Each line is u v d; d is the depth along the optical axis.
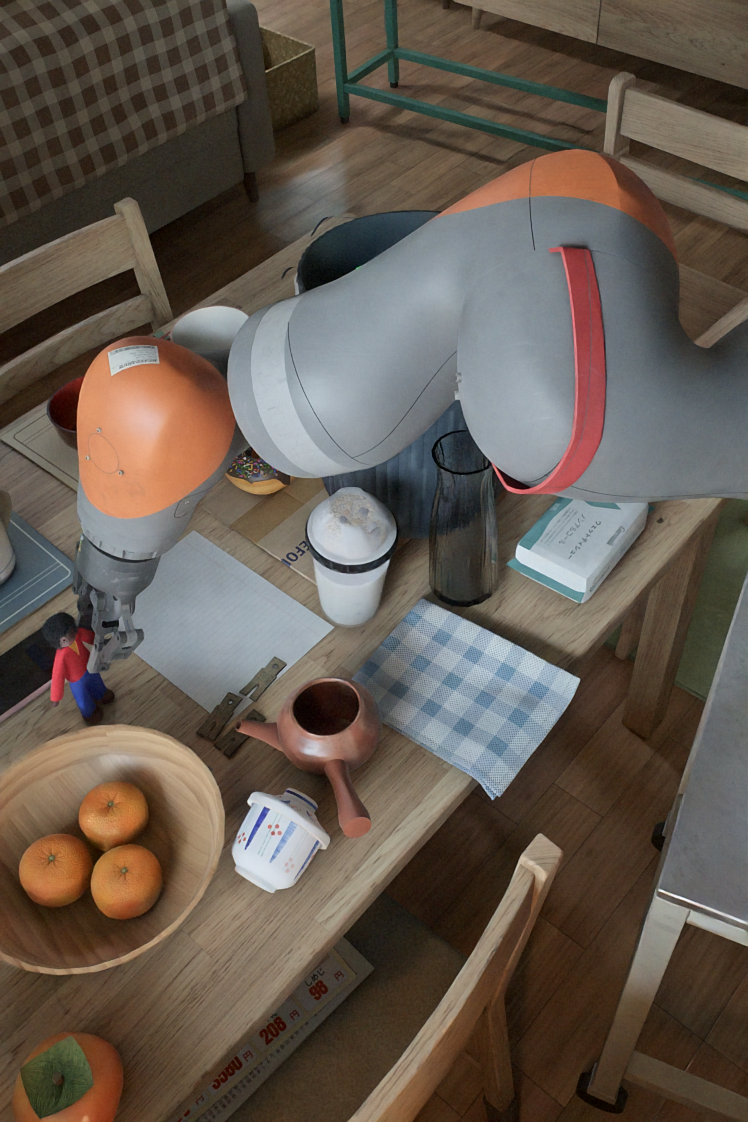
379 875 1.003
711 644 2.050
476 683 1.135
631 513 1.229
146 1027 0.919
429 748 1.090
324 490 1.339
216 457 0.893
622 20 3.479
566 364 0.601
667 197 1.907
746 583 1.233
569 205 0.632
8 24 2.332
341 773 1.013
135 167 2.736
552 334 0.603
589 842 1.796
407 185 3.238
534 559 1.201
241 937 0.969
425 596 1.225
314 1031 1.181
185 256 3.029
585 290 0.604
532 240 0.628
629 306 0.612
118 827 0.992
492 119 3.493
